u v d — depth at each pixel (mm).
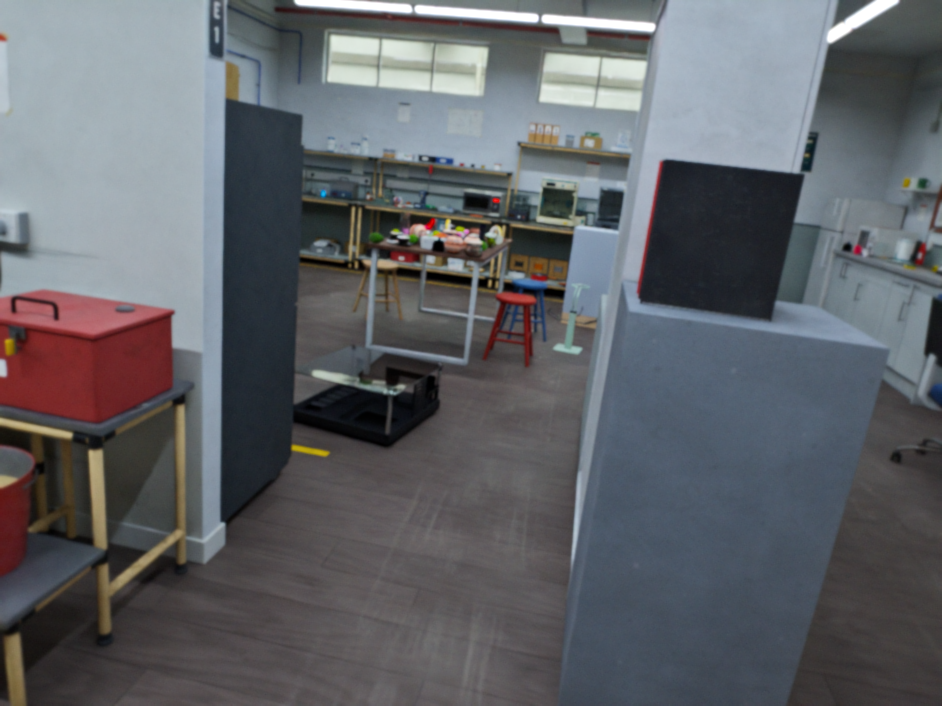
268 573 2087
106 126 1809
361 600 2010
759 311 1442
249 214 2099
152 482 2069
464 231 5472
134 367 1666
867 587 2378
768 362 1364
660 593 1536
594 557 1546
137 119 1786
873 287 5704
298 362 4169
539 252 7964
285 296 2448
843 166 7117
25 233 1922
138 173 1824
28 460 1559
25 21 1780
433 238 4455
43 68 1803
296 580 2069
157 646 1735
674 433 1438
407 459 2994
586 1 6105
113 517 2133
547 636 1944
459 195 7939
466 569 2226
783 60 1645
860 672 1932
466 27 7506
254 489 2440
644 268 1528
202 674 1662
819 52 1628
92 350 1520
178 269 1872
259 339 2298
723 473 1439
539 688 1742
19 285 1987
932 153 6186
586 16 6510
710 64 1679
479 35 7501
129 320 1642
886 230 6089
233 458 2244
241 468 2313
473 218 7256
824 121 7048
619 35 6960
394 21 7639
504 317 5564
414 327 5367
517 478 2930
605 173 7603
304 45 7900
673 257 1449
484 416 3617
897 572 2499
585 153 7592
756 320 1447
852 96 6941
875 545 2686
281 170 2264
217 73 1776
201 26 1692
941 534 2841
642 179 1777
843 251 6456
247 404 2284
